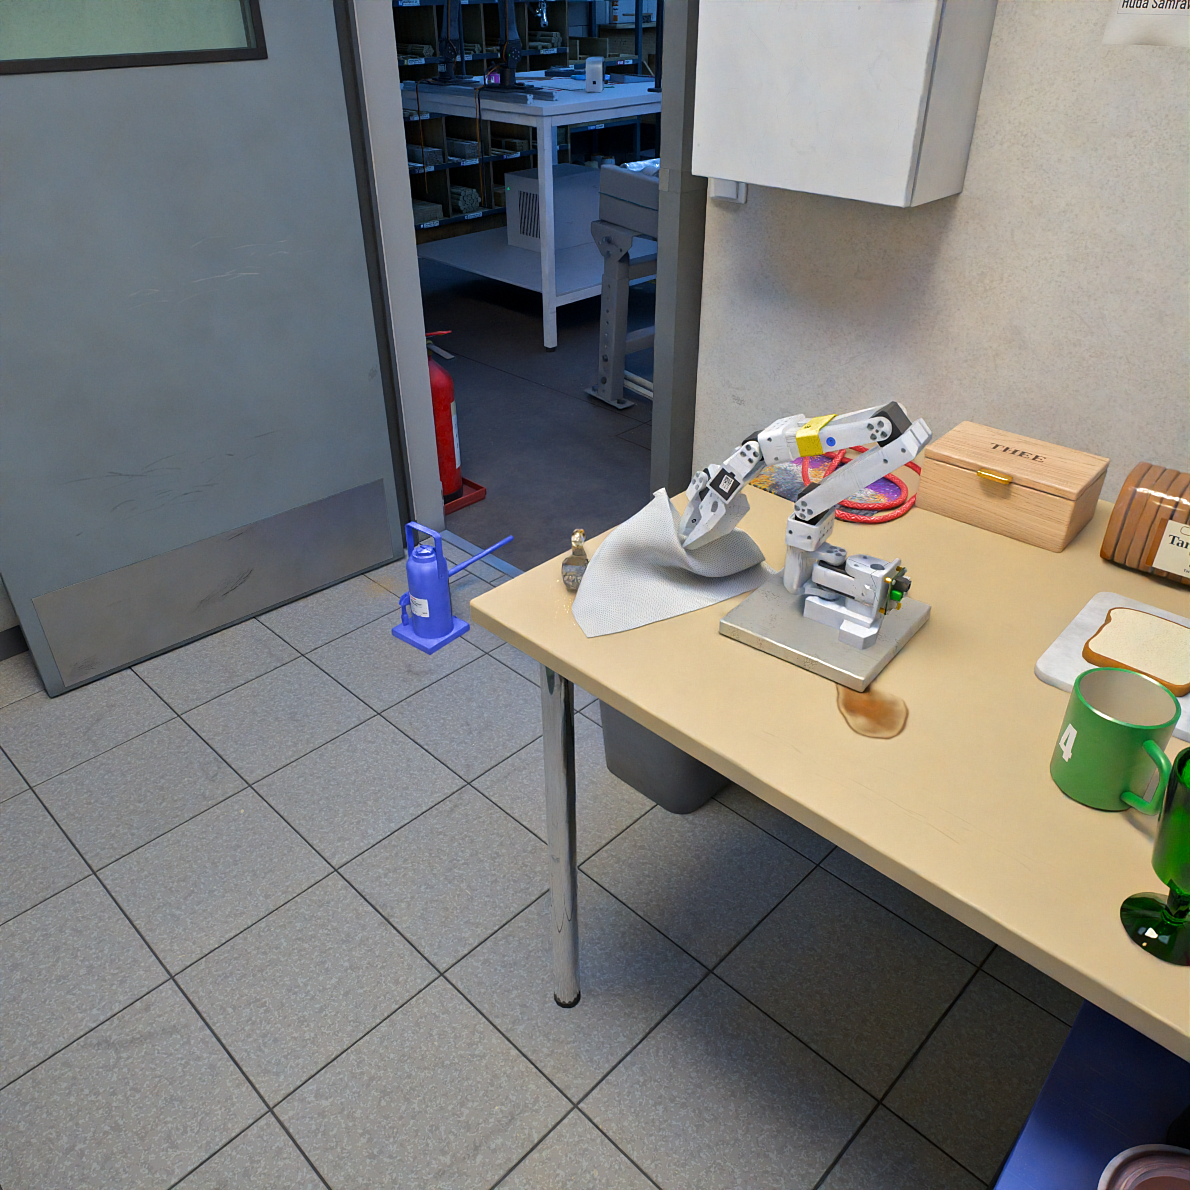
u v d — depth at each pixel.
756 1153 1.291
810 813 0.826
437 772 1.907
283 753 1.955
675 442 1.751
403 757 1.943
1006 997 1.484
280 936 1.585
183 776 1.901
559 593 1.107
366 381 2.300
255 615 2.357
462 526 2.746
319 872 1.697
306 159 1.996
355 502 2.417
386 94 2.109
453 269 5.090
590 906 1.633
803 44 1.195
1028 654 1.004
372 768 1.917
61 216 1.746
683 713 0.928
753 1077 1.380
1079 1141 0.846
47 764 1.932
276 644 2.271
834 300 1.473
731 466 0.983
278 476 2.246
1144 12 1.065
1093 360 1.244
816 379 1.551
